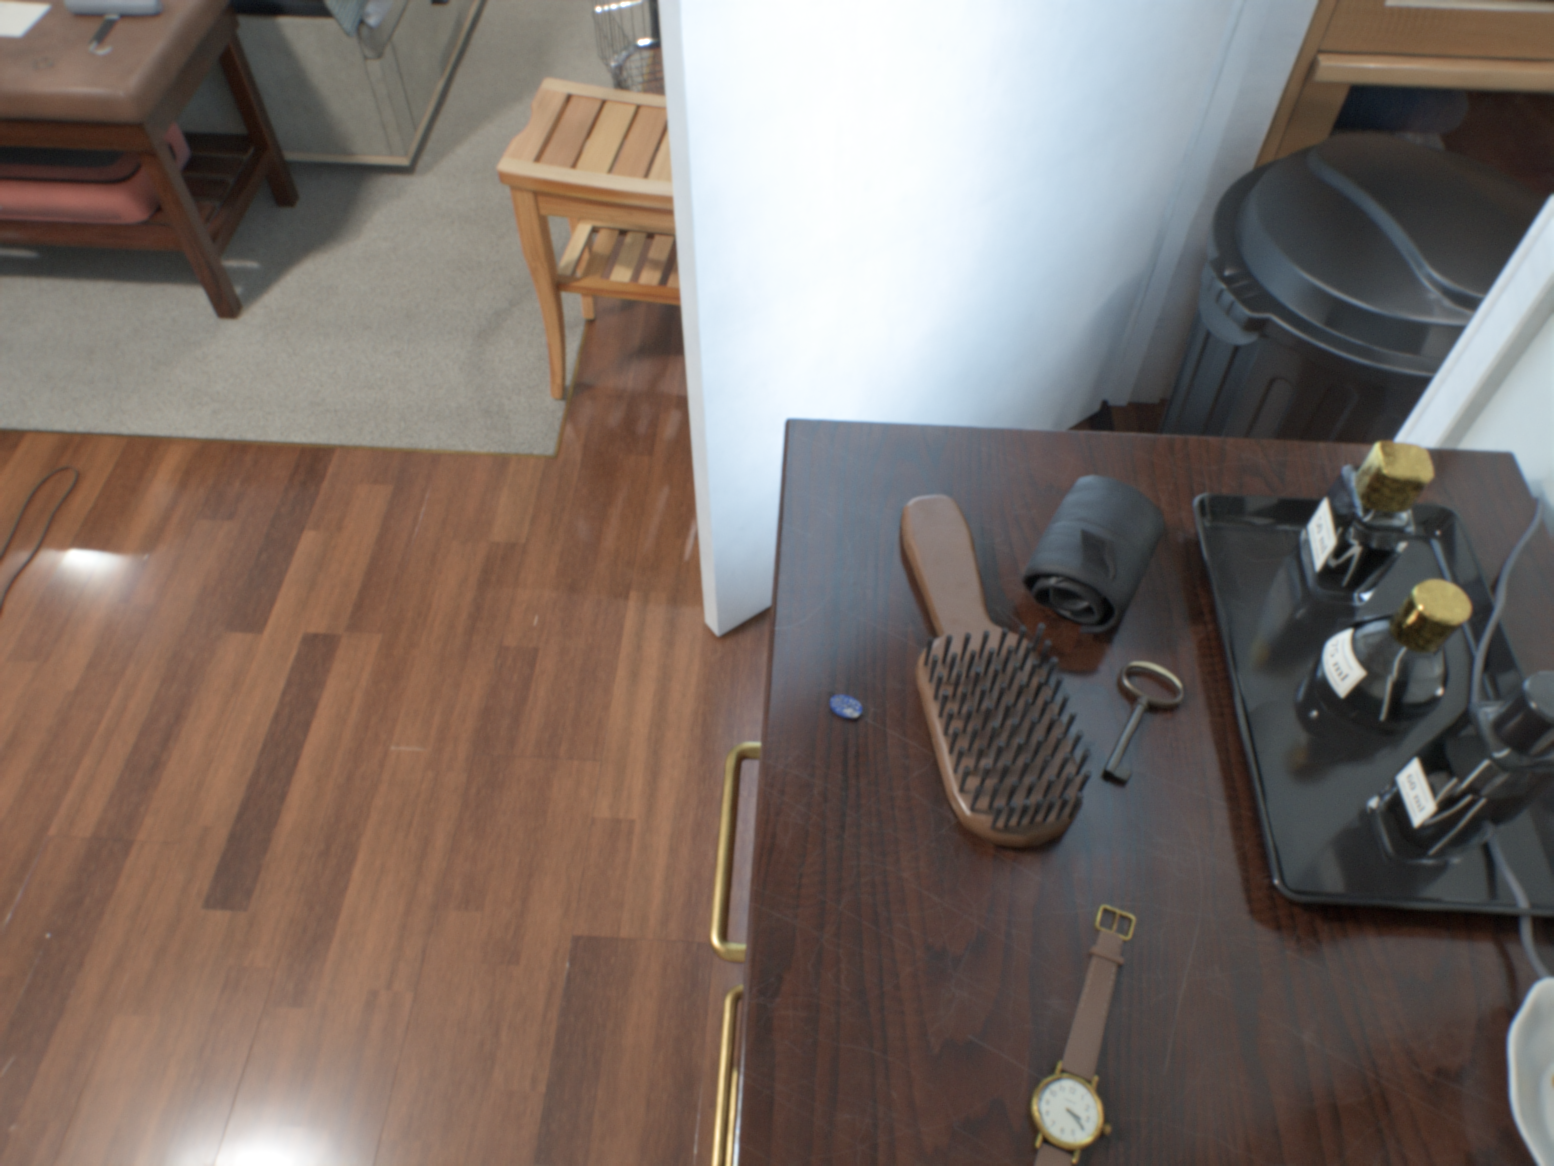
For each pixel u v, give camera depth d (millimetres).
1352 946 533
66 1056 1316
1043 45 1233
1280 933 536
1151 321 1829
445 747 1564
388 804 1512
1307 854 556
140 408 1946
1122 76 1358
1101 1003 513
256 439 1907
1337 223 1359
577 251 1841
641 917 1425
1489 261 1299
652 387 1995
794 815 569
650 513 1822
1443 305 1290
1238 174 1624
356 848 1474
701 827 1499
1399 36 1484
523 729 1583
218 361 2019
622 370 2020
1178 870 554
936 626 630
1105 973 521
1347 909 543
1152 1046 504
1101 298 1697
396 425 1931
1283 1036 508
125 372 1999
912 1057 500
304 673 1633
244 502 1824
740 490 1448
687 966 1389
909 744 594
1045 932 535
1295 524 680
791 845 559
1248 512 679
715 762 1556
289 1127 1274
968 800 557
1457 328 1282
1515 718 462
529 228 1683
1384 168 1393
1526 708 456
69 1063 1312
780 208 1152
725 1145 757
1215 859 558
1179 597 653
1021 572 663
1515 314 745
